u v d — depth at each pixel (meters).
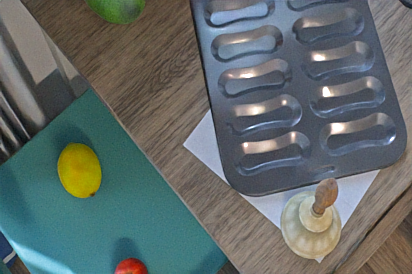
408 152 0.903
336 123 0.907
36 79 1.422
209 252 1.159
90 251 1.162
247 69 0.938
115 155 1.222
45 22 0.975
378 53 0.943
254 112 0.921
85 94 1.264
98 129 1.239
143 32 0.969
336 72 0.937
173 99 0.932
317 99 0.928
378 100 0.923
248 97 0.921
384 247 1.616
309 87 0.926
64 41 0.964
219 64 0.939
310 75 0.940
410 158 0.900
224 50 0.956
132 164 1.215
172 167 0.898
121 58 0.954
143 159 1.218
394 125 0.906
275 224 0.870
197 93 0.935
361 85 0.932
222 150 0.895
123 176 1.208
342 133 0.911
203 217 0.874
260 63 0.939
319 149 0.894
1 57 1.022
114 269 1.151
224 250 0.861
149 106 0.929
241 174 0.883
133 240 1.168
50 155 1.223
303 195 0.871
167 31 0.969
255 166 0.895
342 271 0.873
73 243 1.167
